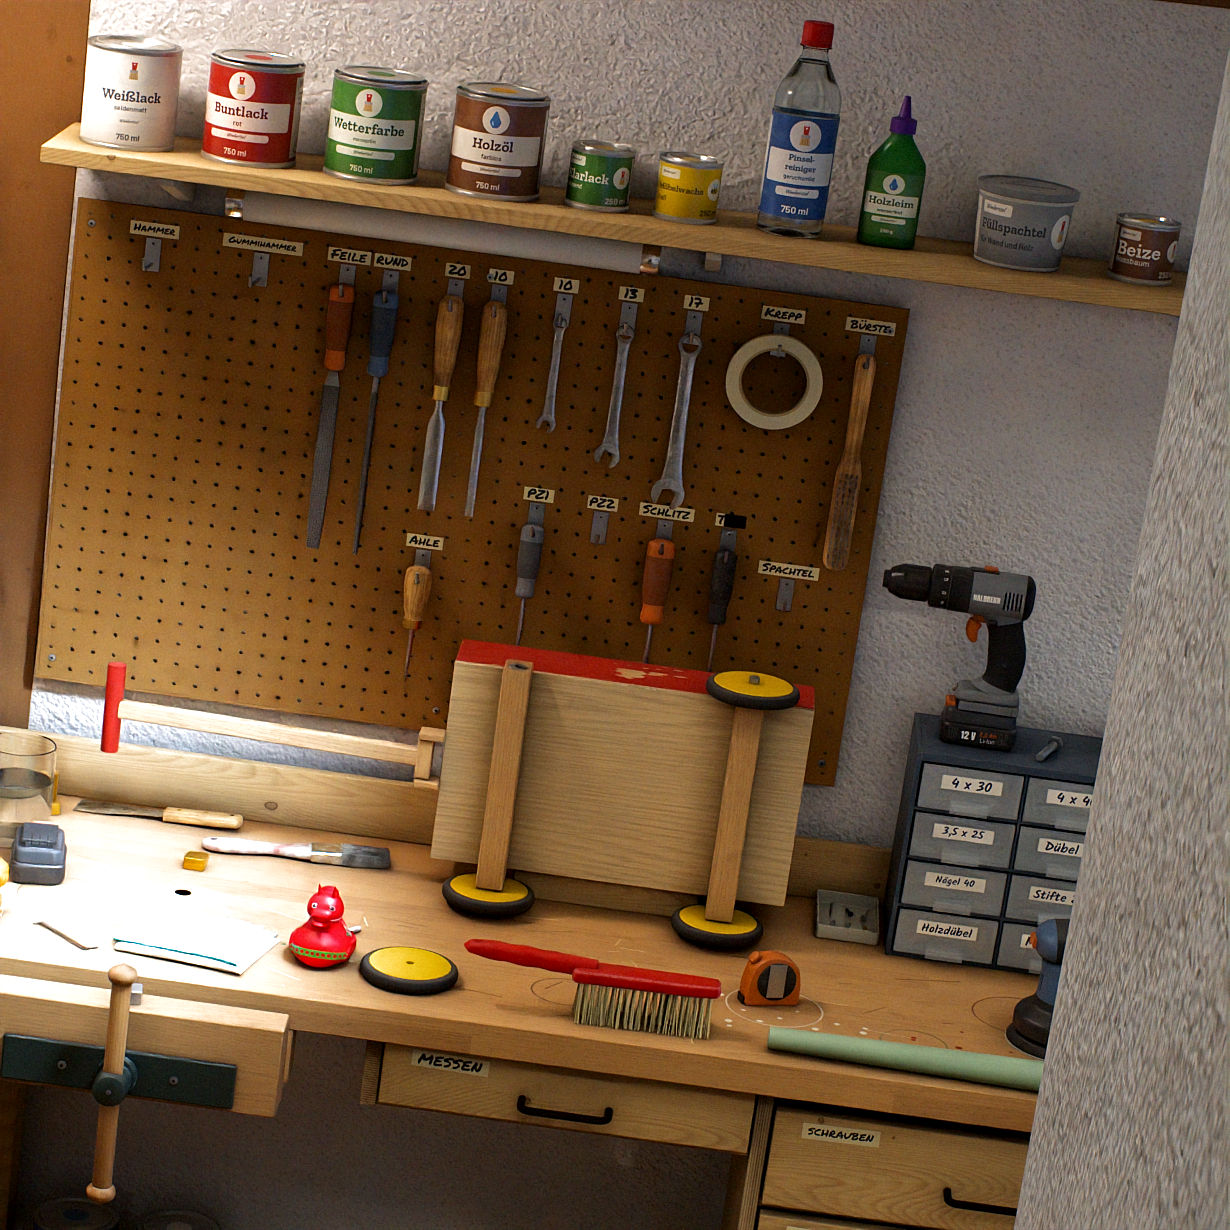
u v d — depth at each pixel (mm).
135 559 4304
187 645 4331
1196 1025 1019
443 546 4277
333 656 4324
